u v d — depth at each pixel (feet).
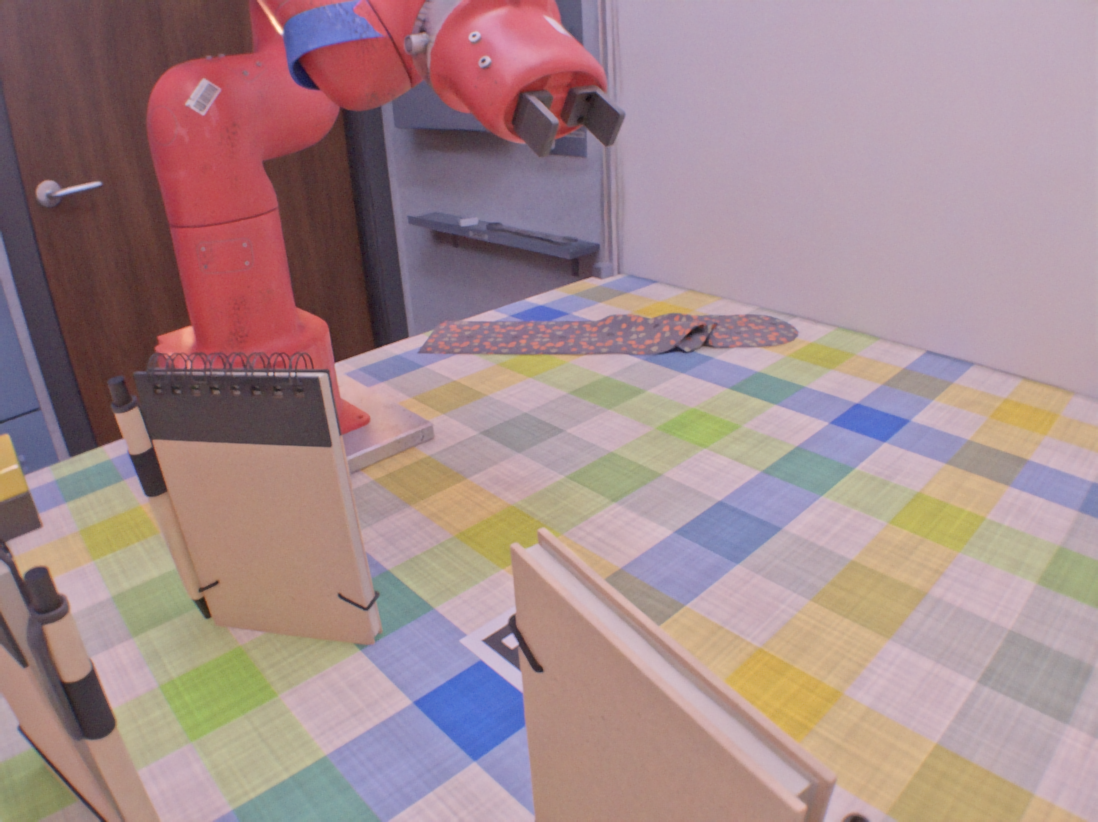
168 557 1.530
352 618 1.258
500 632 1.298
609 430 1.949
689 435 1.901
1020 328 2.051
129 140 5.543
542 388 2.203
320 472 1.126
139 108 5.516
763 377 2.190
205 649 1.276
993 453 1.722
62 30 4.915
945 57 1.946
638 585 1.393
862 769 0.982
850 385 2.110
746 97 2.484
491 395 2.179
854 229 2.360
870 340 2.406
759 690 1.139
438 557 1.504
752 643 1.235
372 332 7.687
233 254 1.648
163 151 1.537
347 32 1.184
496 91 1.091
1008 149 1.908
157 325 6.161
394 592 1.410
